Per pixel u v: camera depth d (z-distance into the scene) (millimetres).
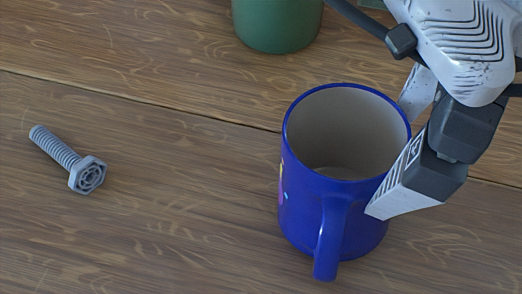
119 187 588
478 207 581
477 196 586
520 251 559
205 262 551
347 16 339
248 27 652
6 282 540
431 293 538
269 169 600
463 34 324
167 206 579
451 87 328
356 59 669
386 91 648
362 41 682
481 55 319
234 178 594
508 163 605
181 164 602
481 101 327
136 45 677
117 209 577
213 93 645
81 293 536
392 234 566
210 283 541
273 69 662
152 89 647
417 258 554
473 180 595
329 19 698
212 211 576
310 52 674
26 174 595
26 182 590
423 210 579
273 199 583
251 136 618
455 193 588
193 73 658
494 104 380
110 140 615
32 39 680
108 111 633
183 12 702
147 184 590
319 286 541
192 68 661
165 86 649
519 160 607
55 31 686
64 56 668
